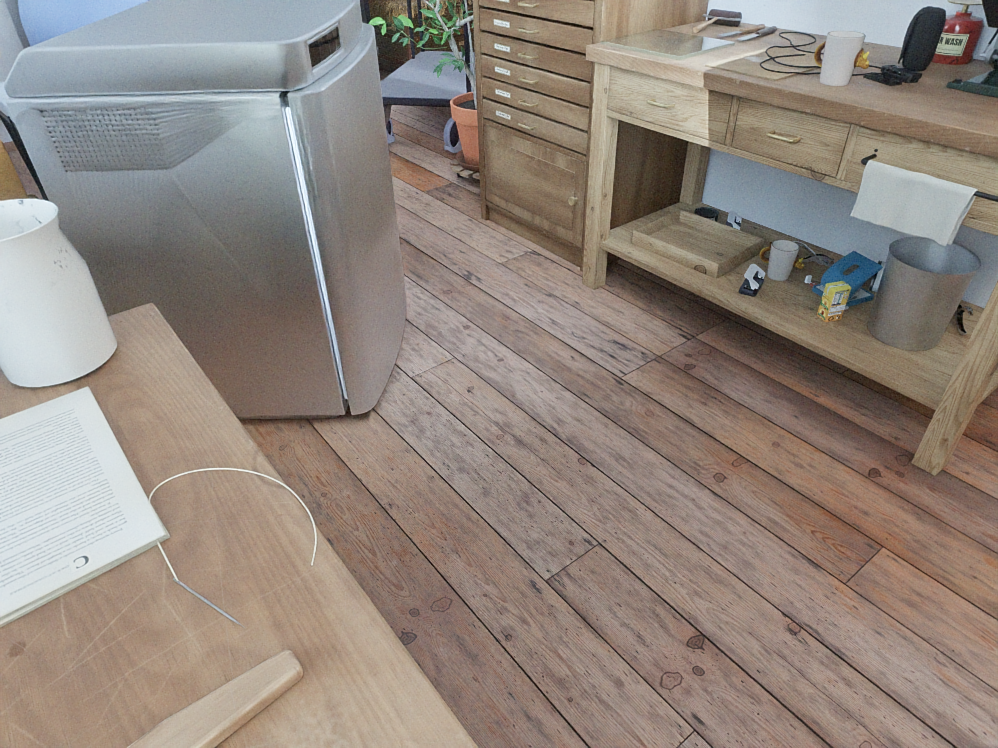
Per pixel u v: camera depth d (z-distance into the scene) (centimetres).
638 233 228.8
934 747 117.3
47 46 133.3
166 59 133.5
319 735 33.2
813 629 135.7
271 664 35.1
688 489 166.6
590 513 161.3
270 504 45.4
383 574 148.8
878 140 148.1
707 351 212.6
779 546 152.2
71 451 49.4
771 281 210.1
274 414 186.5
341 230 156.2
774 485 166.9
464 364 210.5
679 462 174.0
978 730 119.4
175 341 61.5
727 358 209.4
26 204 55.1
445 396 198.0
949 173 139.7
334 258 158.4
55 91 137.4
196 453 49.6
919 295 169.6
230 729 32.9
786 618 137.8
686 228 240.1
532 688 127.5
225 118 138.8
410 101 346.8
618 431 184.0
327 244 155.8
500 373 206.2
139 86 136.6
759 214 244.9
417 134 390.6
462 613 140.6
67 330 54.4
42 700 35.0
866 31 194.3
